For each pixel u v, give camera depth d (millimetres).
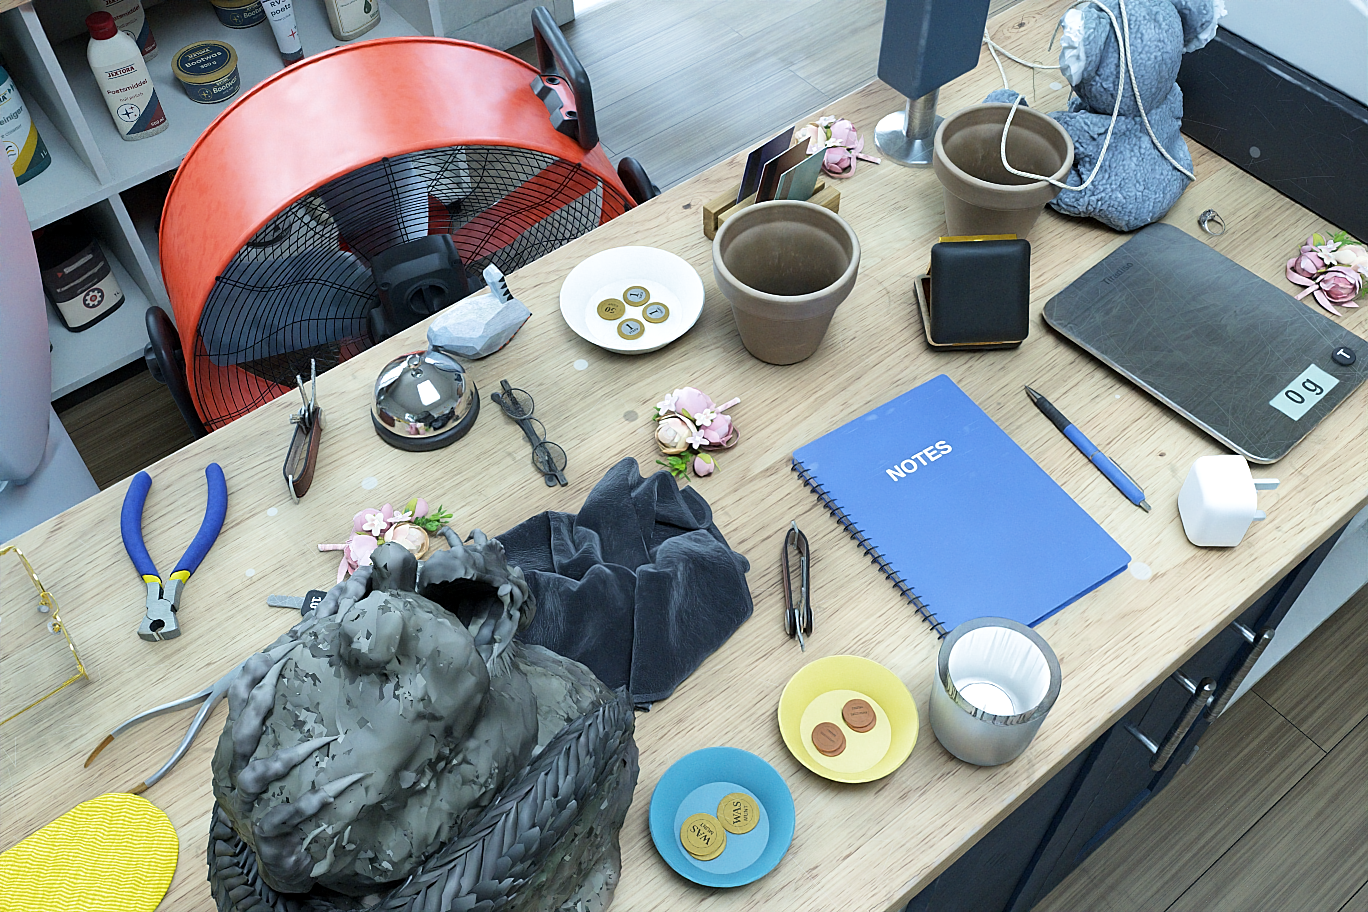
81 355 2197
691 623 877
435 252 1611
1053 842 1322
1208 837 1744
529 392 1033
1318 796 1777
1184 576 918
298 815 573
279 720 589
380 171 1649
